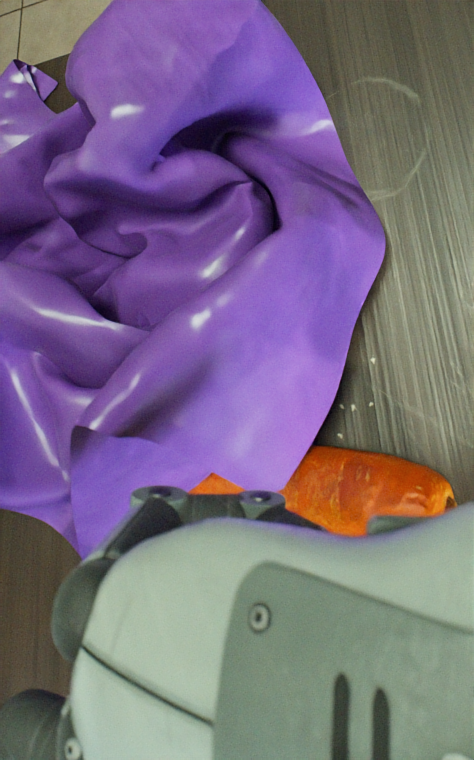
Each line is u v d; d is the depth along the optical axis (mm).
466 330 224
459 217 239
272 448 196
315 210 205
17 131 321
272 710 80
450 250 236
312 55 291
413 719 74
